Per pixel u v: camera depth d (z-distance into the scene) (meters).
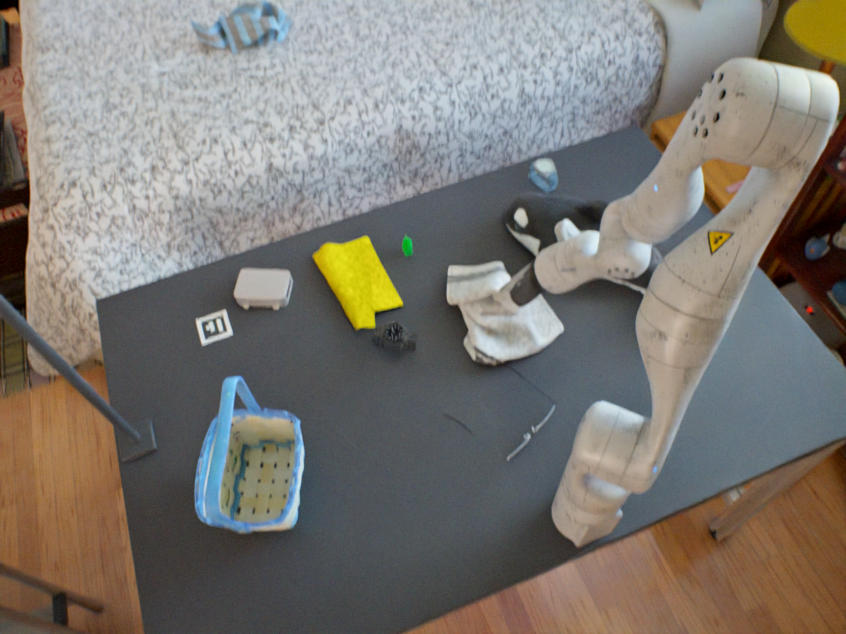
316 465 1.146
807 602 1.681
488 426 1.169
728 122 0.580
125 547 1.850
